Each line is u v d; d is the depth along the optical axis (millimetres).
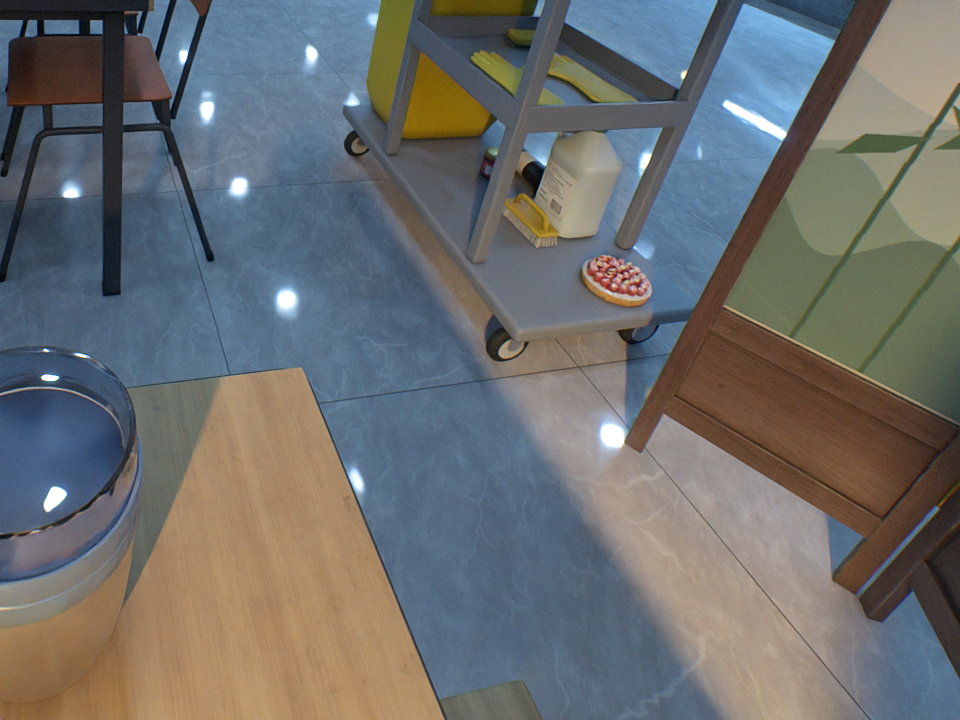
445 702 654
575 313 1564
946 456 1087
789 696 1087
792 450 1249
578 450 1445
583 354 1684
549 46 1421
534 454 1427
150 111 2537
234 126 2499
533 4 2020
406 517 1284
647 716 1046
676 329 1791
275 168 2281
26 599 287
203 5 1576
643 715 1047
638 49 3594
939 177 1012
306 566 440
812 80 3436
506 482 1365
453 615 1144
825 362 1169
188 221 1993
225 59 3001
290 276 1830
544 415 1515
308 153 2384
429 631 1120
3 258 1689
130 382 1488
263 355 1588
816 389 1196
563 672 1087
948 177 1005
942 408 1082
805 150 1110
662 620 1168
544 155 2526
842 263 1122
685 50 3647
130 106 2556
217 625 406
